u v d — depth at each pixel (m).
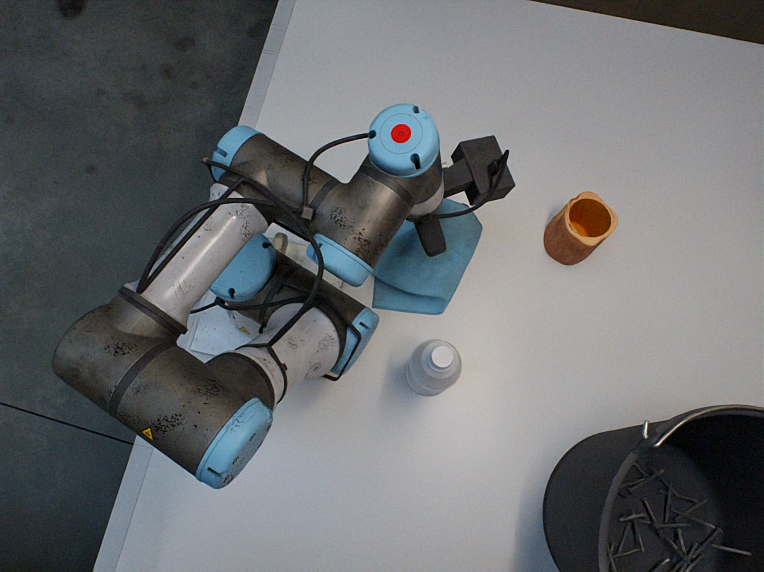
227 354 0.474
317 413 0.794
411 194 0.485
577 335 0.824
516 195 0.883
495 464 0.777
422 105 0.924
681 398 0.801
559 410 0.796
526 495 0.766
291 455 0.779
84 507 1.432
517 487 0.769
